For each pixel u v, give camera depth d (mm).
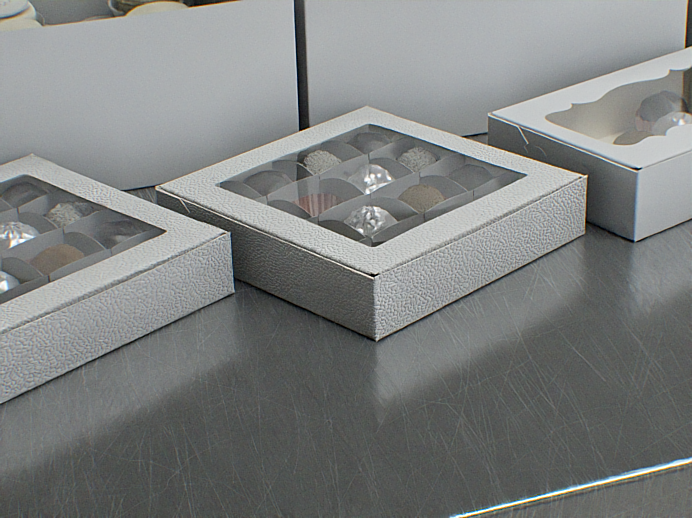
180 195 862
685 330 785
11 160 926
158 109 942
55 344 751
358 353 773
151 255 794
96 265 785
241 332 796
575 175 869
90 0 1166
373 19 963
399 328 792
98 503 666
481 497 662
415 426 713
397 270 776
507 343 778
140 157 951
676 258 856
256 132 970
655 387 737
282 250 812
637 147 882
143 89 933
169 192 869
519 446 696
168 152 956
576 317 800
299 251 802
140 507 662
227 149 968
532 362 761
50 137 927
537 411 721
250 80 954
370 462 688
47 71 908
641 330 786
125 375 761
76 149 936
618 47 1027
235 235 836
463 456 690
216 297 824
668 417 714
